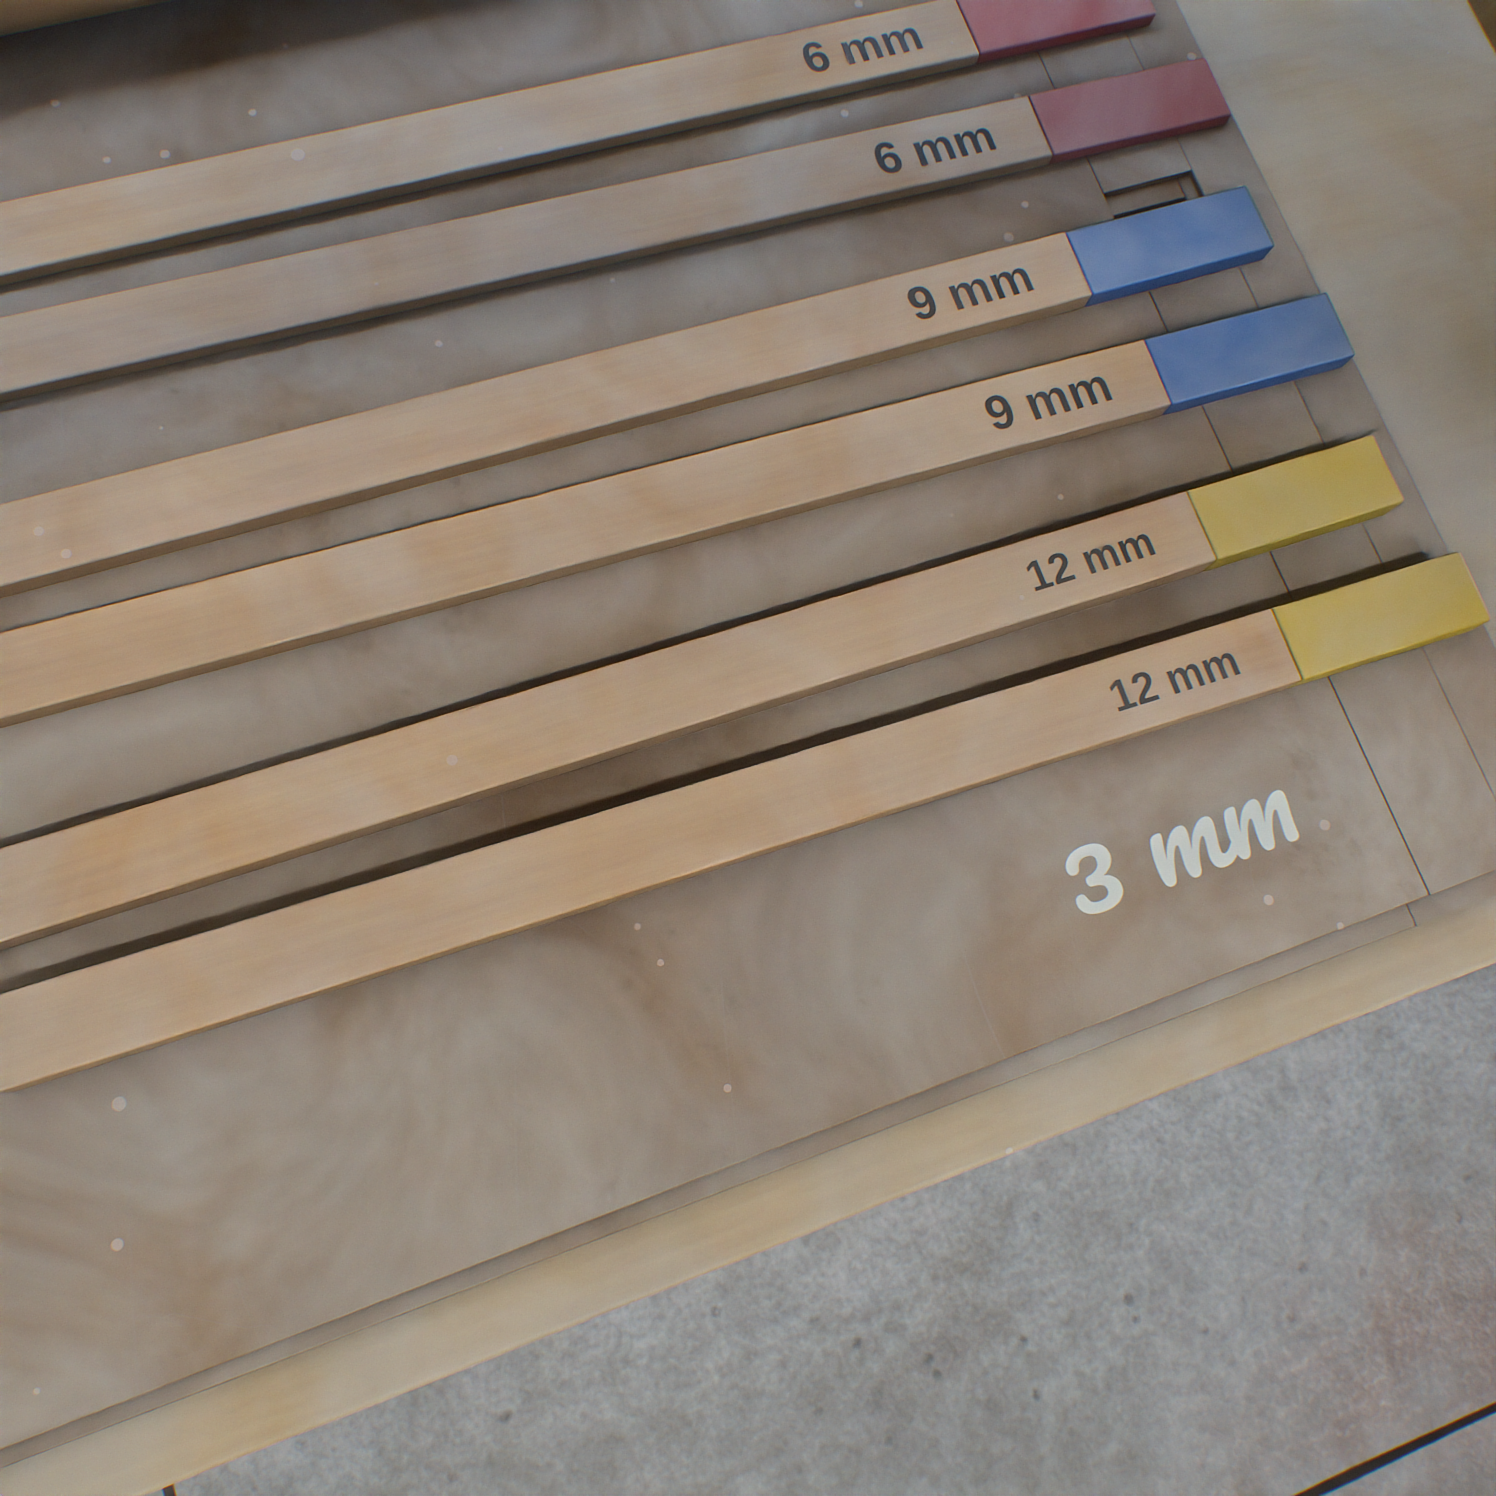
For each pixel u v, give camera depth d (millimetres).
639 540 409
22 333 406
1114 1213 647
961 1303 629
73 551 389
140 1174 359
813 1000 390
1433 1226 663
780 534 425
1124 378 442
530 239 433
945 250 457
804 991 391
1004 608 414
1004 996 397
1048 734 406
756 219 444
